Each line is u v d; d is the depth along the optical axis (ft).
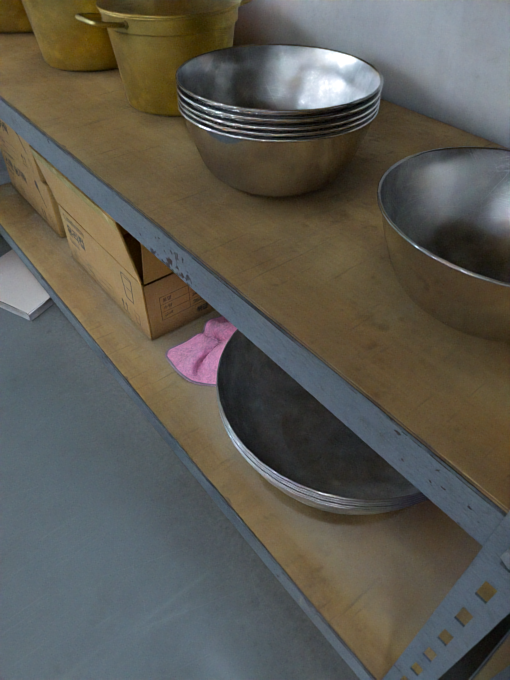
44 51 2.749
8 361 3.733
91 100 2.450
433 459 1.057
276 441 2.596
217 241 1.593
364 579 2.204
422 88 2.356
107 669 2.345
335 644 2.101
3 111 2.541
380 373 1.207
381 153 2.047
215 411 2.849
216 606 2.551
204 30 2.042
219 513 2.908
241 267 1.498
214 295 1.539
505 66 2.023
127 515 2.894
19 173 4.242
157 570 2.676
